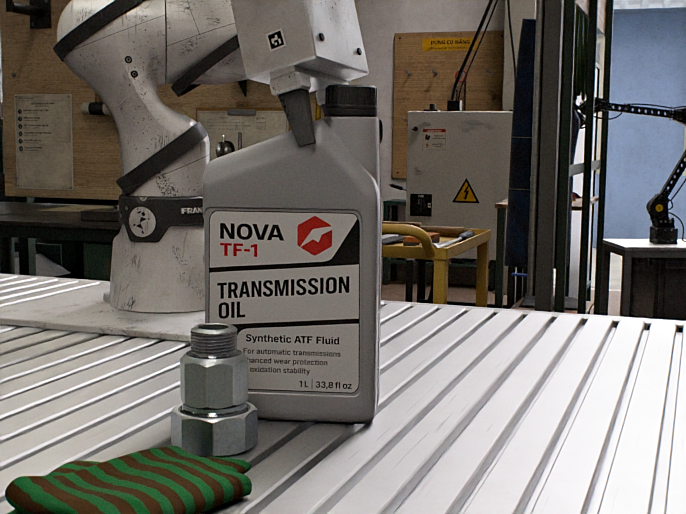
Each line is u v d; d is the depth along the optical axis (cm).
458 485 63.3
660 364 98.4
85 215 256.1
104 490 56.4
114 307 121.6
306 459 68.2
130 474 59.5
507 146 507.0
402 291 692.6
